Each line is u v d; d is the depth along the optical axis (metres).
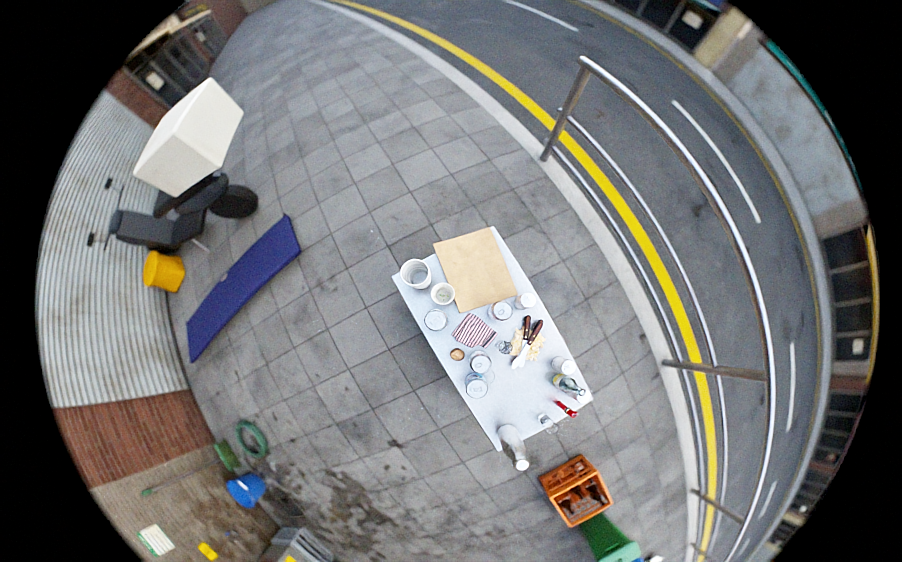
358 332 1.511
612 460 1.400
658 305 1.322
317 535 1.319
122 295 0.907
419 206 1.592
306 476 1.398
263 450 1.361
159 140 0.405
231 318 1.405
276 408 1.456
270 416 1.448
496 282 0.903
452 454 1.428
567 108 1.053
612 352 1.486
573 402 0.862
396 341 1.505
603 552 0.862
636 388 1.457
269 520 1.281
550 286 1.533
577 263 1.547
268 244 1.474
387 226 1.579
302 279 1.549
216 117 0.637
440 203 1.593
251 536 0.949
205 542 0.488
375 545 1.322
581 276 1.539
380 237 1.572
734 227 0.599
